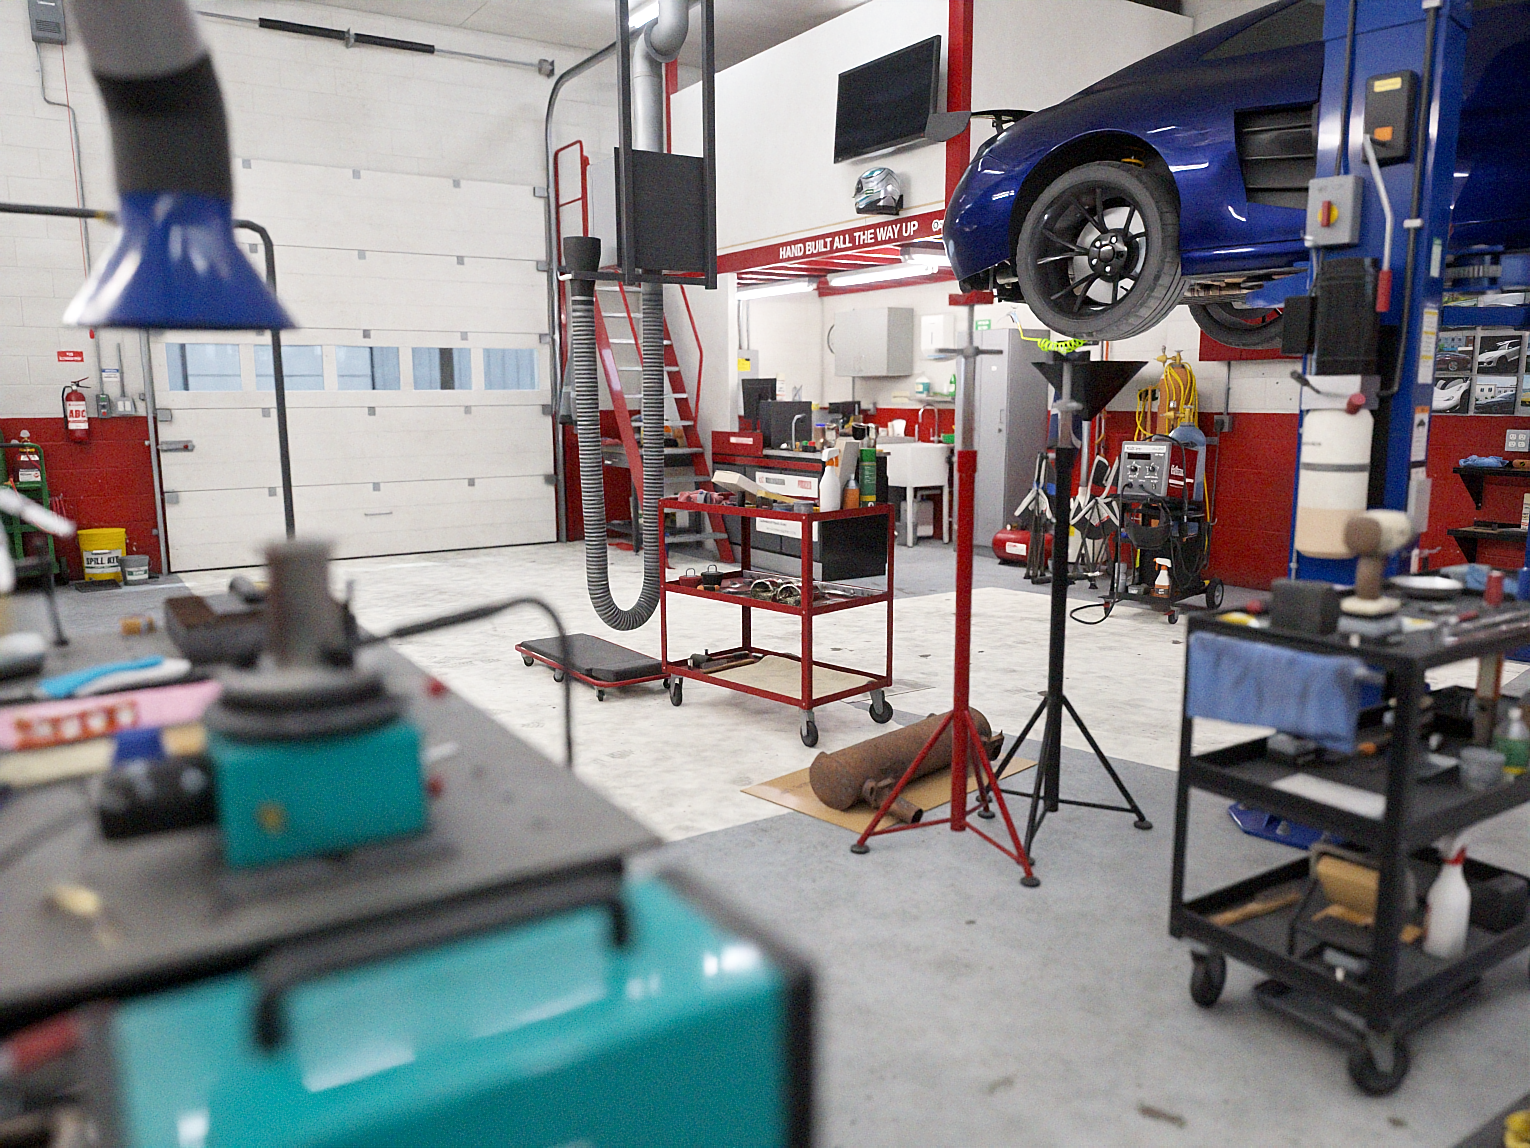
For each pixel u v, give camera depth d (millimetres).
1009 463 8877
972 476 3125
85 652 1989
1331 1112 2105
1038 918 2885
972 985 2562
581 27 9167
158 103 1489
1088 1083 2197
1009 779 3919
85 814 1039
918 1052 2303
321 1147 606
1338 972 2197
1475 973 2235
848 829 3473
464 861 1092
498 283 9559
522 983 756
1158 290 4318
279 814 1050
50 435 8043
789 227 8229
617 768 4055
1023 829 3471
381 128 8946
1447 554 6551
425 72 9066
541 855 1105
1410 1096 2152
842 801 3595
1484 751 2316
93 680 1702
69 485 8147
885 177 6933
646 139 4634
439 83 9135
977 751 3202
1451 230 3222
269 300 1591
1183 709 2353
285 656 1096
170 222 1526
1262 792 2218
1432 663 1977
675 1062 724
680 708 4821
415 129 9085
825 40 7665
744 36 9421
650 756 4187
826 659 5691
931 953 2708
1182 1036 2355
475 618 1417
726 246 8973
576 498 10273
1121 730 4477
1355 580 3273
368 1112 623
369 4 8600
